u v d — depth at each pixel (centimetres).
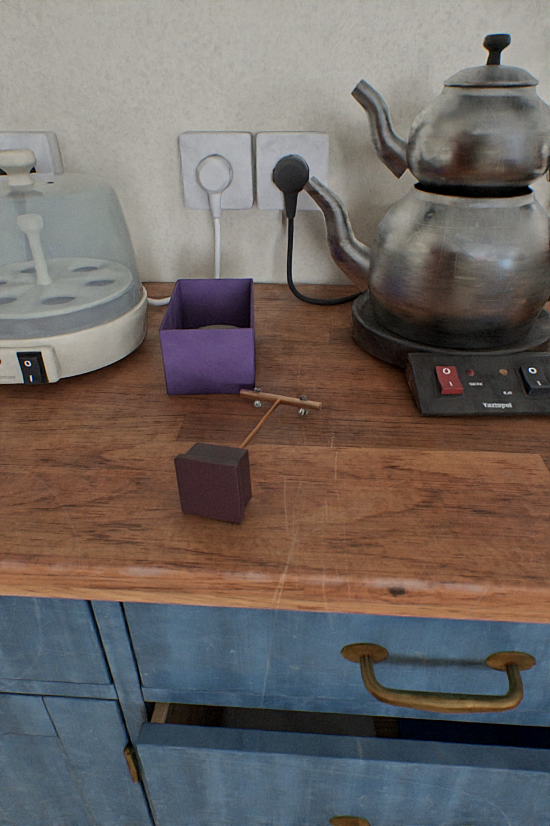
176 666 38.6
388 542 32.6
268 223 69.8
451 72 59.8
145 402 46.6
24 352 45.1
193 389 47.3
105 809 52.2
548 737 56.0
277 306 65.4
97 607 35.8
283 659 37.3
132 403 46.5
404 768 38.2
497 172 42.6
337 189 67.1
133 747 45.6
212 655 37.6
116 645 37.9
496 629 34.1
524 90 42.2
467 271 44.8
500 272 44.7
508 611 30.5
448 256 44.9
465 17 57.1
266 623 35.3
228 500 33.0
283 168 60.2
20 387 48.9
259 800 42.4
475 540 32.7
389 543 32.5
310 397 47.1
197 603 31.9
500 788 38.8
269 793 41.6
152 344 56.5
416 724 57.2
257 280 74.0
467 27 57.6
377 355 51.7
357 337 54.3
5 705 43.2
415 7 57.0
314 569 30.9
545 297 48.4
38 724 44.4
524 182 44.2
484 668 36.3
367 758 38.3
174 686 40.0
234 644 36.8
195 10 58.4
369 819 42.9
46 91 63.5
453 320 47.1
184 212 69.8
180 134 62.0
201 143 62.2
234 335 44.7
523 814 40.7
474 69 43.0
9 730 45.3
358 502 35.6
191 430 42.9
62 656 38.9
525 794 39.0
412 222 46.9
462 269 44.9
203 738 39.5
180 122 64.3
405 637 35.1
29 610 36.3
